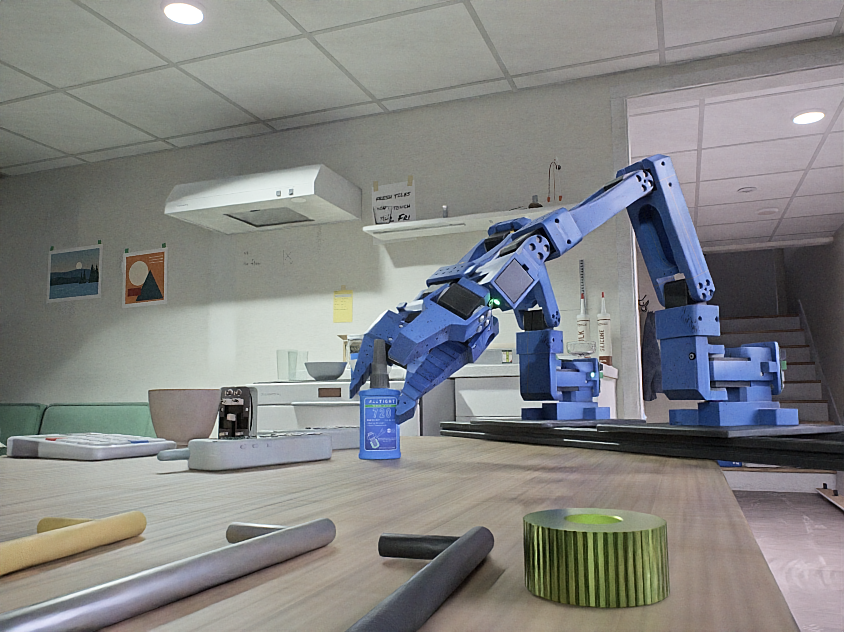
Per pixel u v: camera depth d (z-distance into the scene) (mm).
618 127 2822
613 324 2759
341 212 3096
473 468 534
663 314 661
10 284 3999
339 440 747
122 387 3621
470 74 2854
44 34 2510
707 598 184
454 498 374
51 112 3184
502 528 286
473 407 2277
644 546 179
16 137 3479
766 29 2527
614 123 2830
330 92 3007
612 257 2789
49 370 3818
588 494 384
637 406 2680
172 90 2972
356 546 254
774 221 5312
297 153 3386
